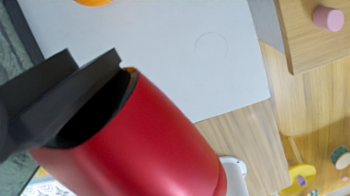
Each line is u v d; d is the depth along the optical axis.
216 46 0.297
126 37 0.293
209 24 0.283
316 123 1.269
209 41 0.294
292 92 1.172
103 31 0.289
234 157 0.558
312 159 1.414
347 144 1.358
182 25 0.285
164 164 0.050
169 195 0.052
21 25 0.264
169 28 0.287
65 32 0.288
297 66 0.326
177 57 0.305
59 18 0.279
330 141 1.340
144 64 0.310
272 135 0.532
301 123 1.268
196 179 0.056
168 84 0.324
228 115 0.506
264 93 0.328
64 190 1.608
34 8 0.270
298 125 1.275
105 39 0.294
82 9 0.274
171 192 0.052
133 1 0.271
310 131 1.297
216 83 0.322
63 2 0.268
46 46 0.297
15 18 0.253
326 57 0.317
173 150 0.052
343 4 0.274
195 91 0.328
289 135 1.310
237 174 0.523
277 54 1.075
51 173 0.077
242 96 0.331
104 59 0.055
